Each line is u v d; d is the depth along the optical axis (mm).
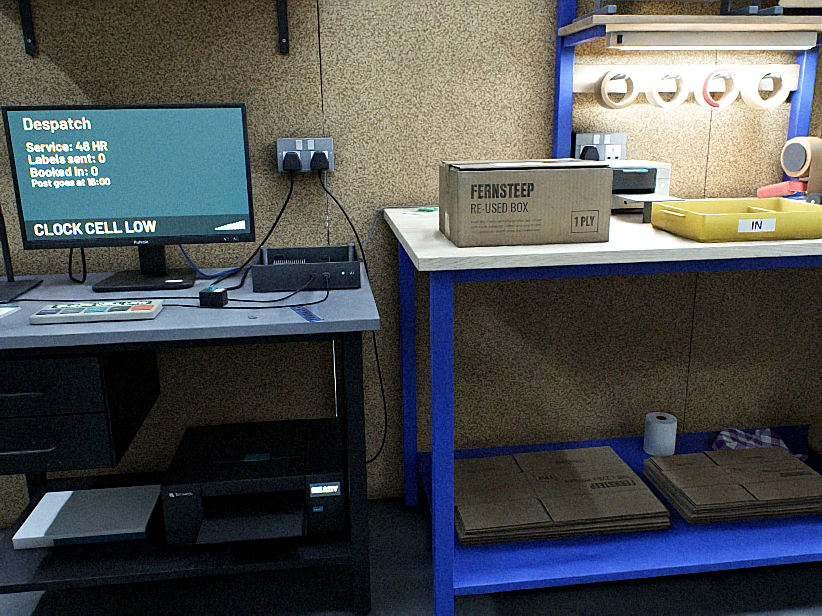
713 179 2056
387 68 1863
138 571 1570
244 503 1656
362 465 1565
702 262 1393
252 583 1791
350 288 1673
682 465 1887
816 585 1750
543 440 2201
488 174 1300
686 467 1876
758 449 1969
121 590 1772
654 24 1637
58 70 1765
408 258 1919
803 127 1994
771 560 1587
